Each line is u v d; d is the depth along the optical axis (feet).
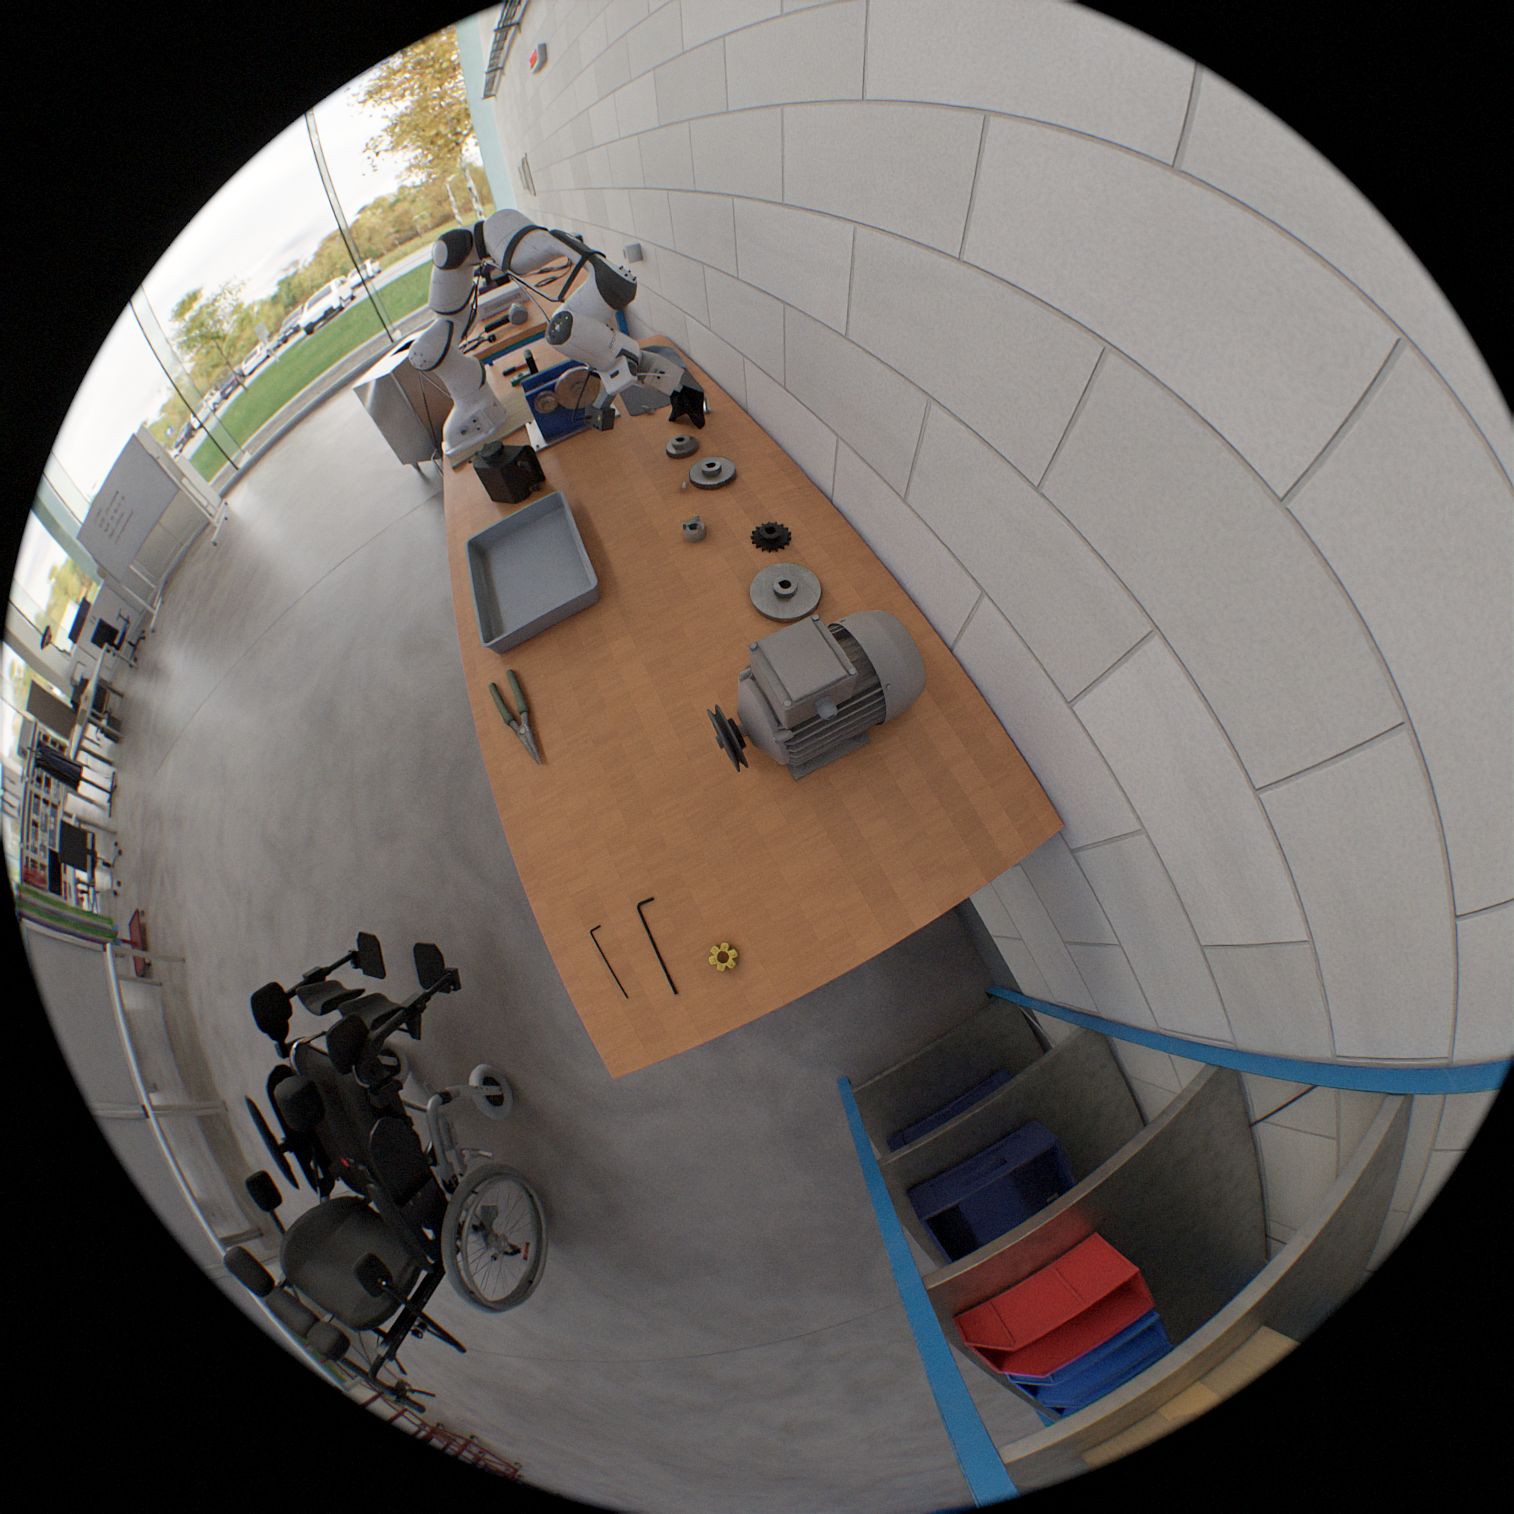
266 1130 1.446
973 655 2.448
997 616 2.101
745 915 2.107
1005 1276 1.039
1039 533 1.593
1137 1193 1.128
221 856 4.566
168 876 4.205
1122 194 0.433
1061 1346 0.611
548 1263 3.024
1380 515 0.399
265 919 4.314
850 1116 3.187
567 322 1.829
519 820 2.242
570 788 2.301
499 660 2.554
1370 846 0.656
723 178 1.538
